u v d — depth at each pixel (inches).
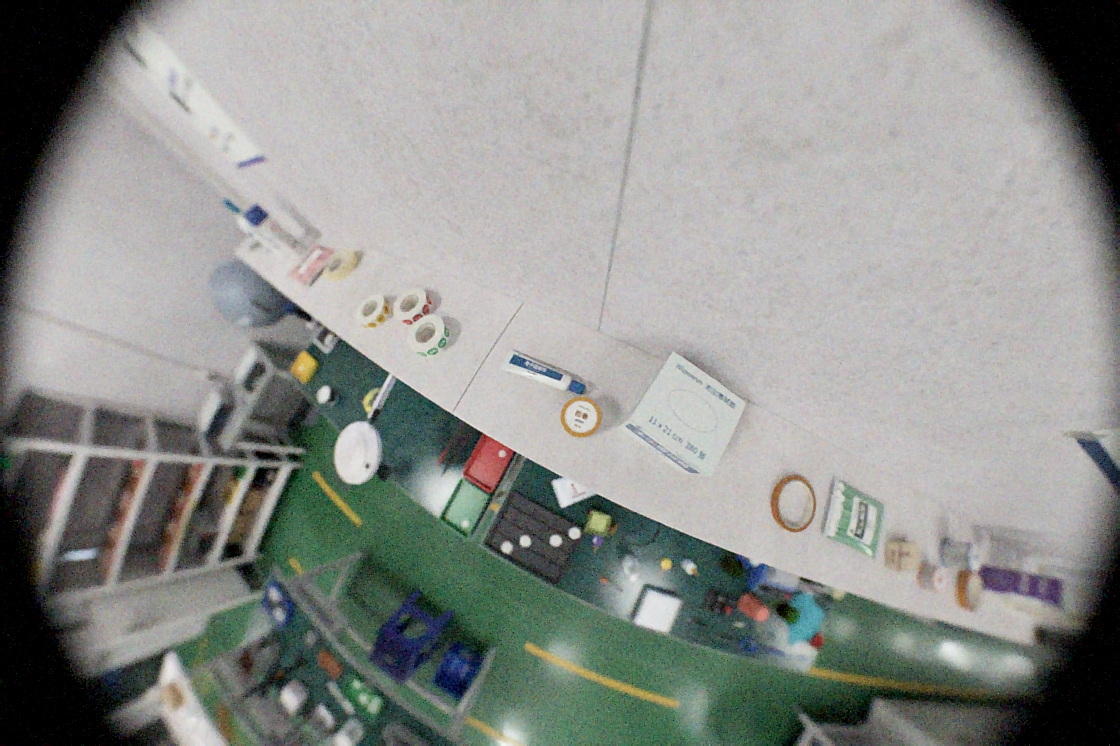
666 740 36.03
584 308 14.49
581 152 6.18
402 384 44.49
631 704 41.39
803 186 4.08
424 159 8.38
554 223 9.45
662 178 5.90
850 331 6.34
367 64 4.62
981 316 2.90
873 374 6.93
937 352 4.48
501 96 5.19
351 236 19.80
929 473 8.54
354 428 25.90
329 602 35.06
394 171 9.59
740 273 7.35
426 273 18.81
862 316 5.64
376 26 3.47
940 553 8.61
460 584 54.96
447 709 36.52
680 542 33.60
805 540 10.81
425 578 55.23
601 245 9.49
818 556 10.35
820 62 2.02
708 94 3.52
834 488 11.48
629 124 4.90
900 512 10.41
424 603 52.56
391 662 33.81
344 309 18.08
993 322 2.72
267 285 39.86
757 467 12.65
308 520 59.58
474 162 7.86
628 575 32.26
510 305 17.11
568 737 37.95
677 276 9.02
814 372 8.98
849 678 34.92
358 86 5.43
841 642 40.29
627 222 7.91
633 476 12.93
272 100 6.17
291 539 56.78
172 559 25.70
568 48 3.62
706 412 10.69
